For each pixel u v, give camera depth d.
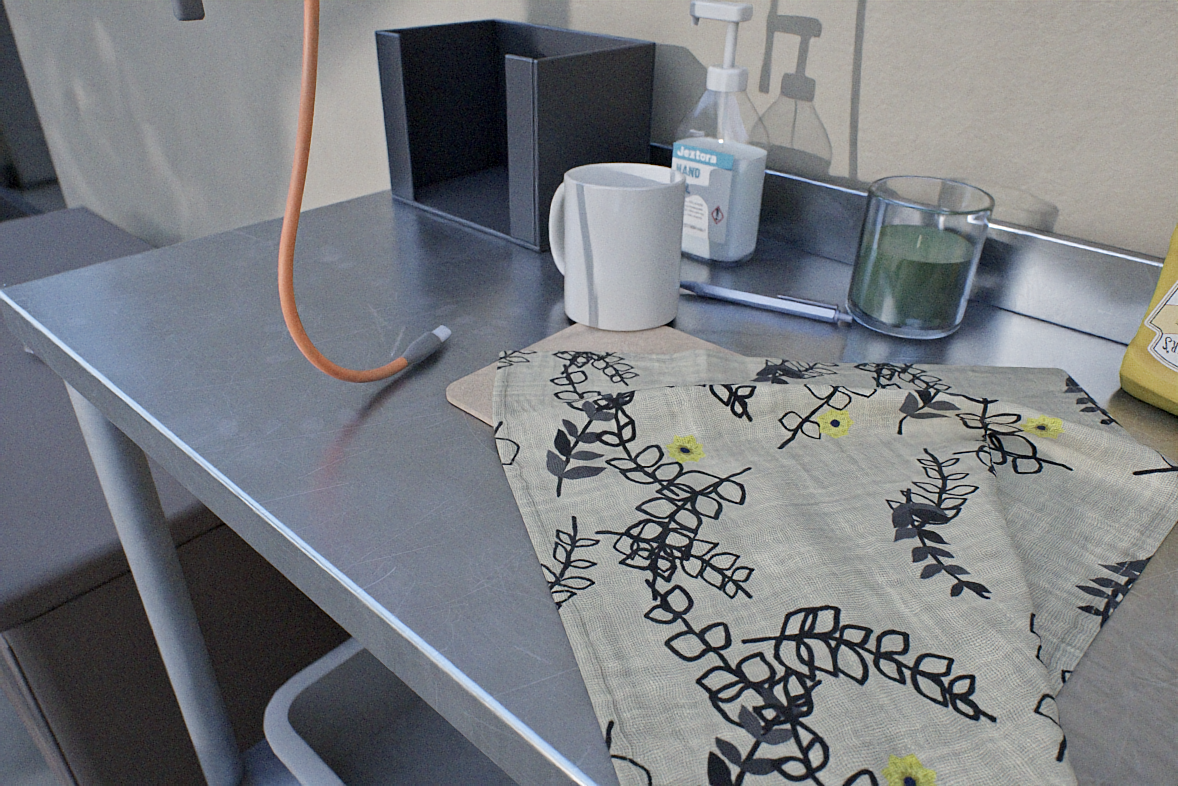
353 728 0.898
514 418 0.447
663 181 0.562
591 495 0.396
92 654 0.852
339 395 0.477
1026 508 0.399
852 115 0.639
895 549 0.362
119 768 0.928
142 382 0.484
